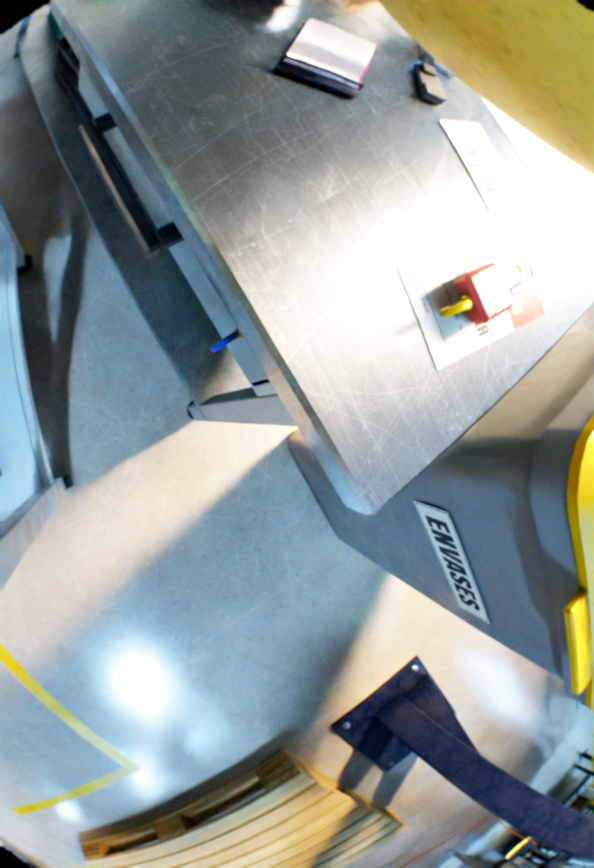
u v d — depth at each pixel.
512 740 1.799
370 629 1.304
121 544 0.990
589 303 0.381
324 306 0.254
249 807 0.996
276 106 0.231
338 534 1.192
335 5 0.241
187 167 0.212
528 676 1.745
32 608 0.884
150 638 1.023
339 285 0.257
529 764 1.989
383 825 1.259
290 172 0.239
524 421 0.465
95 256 0.919
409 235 0.277
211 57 0.206
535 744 1.952
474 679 1.554
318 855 1.139
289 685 1.198
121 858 0.778
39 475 0.714
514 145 0.331
